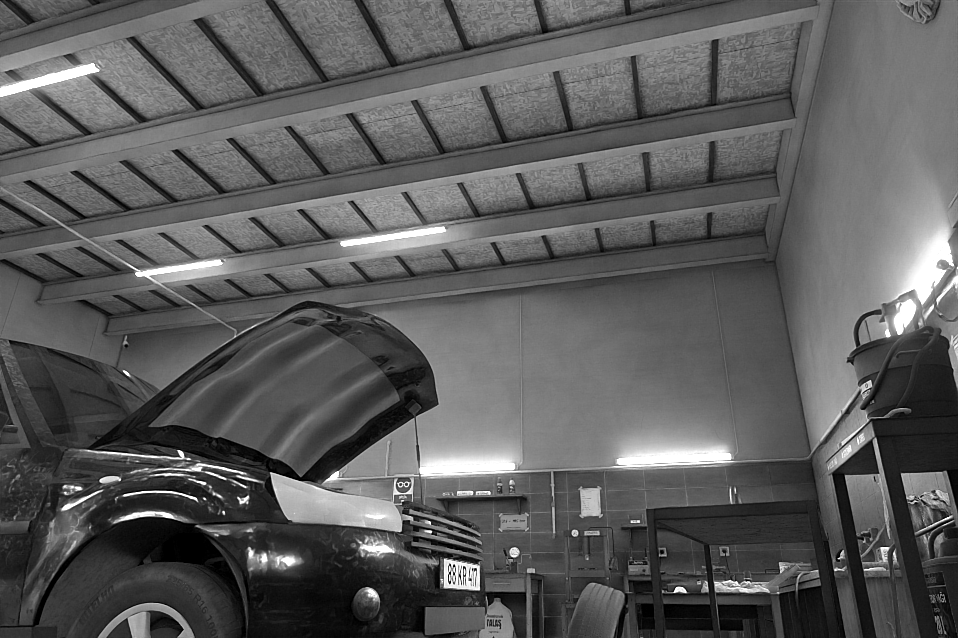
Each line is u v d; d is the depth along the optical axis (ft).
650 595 11.843
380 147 19.983
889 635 9.458
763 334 23.772
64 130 19.391
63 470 7.829
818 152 16.796
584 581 22.229
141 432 8.781
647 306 25.450
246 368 9.566
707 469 22.500
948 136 8.372
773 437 22.333
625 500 22.870
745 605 12.108
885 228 12.501
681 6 14.951
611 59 15.331
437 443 25.718
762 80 17.243
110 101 18.247
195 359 30.785
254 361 9.538
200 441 9.822
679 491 22.482
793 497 21.415
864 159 13.282
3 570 7.424
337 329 9.860
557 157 18.742
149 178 21.563
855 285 14.835
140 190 22.198
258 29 15.908
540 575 22.137
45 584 7.154
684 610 12.359
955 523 7.372
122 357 32.139
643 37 15.080
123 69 17.141
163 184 21.866
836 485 7.710
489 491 24.355
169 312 30.867
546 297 26.837
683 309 24.993
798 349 22.095
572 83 17.444
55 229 24.137
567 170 20.924
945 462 7.119
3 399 13.423
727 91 17.631
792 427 22.284
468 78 15.943
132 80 17.503
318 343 9.955
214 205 22.223
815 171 17.309
